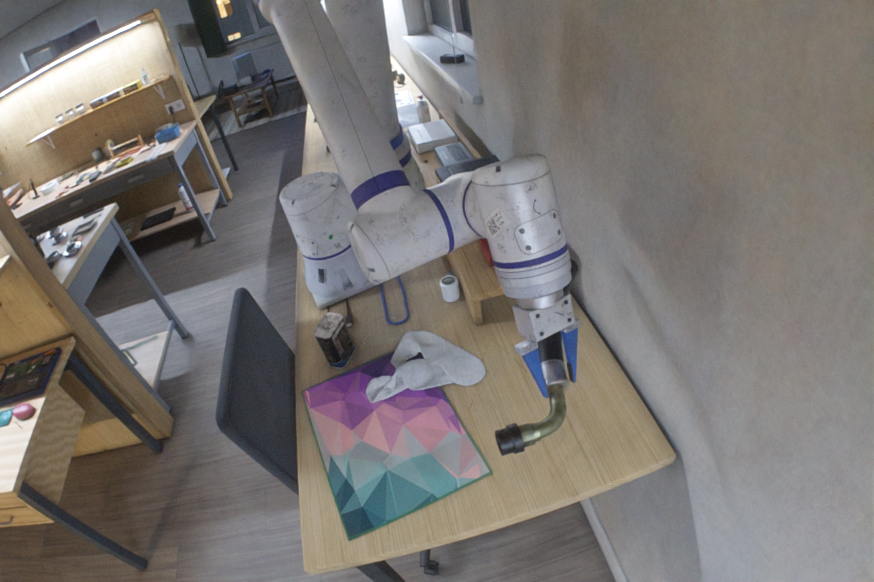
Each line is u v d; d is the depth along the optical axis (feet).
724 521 2.021
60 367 4.280
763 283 1.487
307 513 2.485
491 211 1.777
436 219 2.002
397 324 3.599
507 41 3.329
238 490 5.486
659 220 2.106
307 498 2.562
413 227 1.972
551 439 2.642
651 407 2.686
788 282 1.353
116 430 5.946
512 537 4.626
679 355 2.228
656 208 2.102
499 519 2.319
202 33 19.705
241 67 18.466
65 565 4.608
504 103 3.904
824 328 1.219
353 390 3.150
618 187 2.418
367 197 2.001
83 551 4.798
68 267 4.931
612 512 3.876
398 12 8.295
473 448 2.675
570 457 2.530
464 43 5.698
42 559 4.648
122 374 5.494
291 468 3.033
